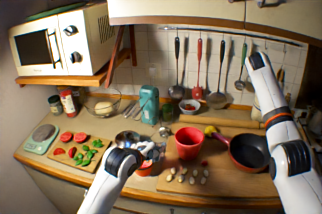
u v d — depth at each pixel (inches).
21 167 33.95
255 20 19.37
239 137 30.57
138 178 28.04
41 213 38.87
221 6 19.60
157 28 35.29
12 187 30.52
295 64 31.74
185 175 27.19
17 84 32.28
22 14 29.46
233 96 39.70
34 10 32.50
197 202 24.14
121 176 17.02
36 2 32.30
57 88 43.01
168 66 39.44
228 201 23.58
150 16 22.23
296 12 16.89
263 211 24.51
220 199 24.15
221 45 32.09
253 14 19.03
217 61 36.33
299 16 17.01
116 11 22.67
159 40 36.62
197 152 28.77
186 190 25.06
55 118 41.16
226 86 38.82
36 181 36.88
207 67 37.56
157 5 21.29
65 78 28.69
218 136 30.73
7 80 29.41
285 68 32.96
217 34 33.33
